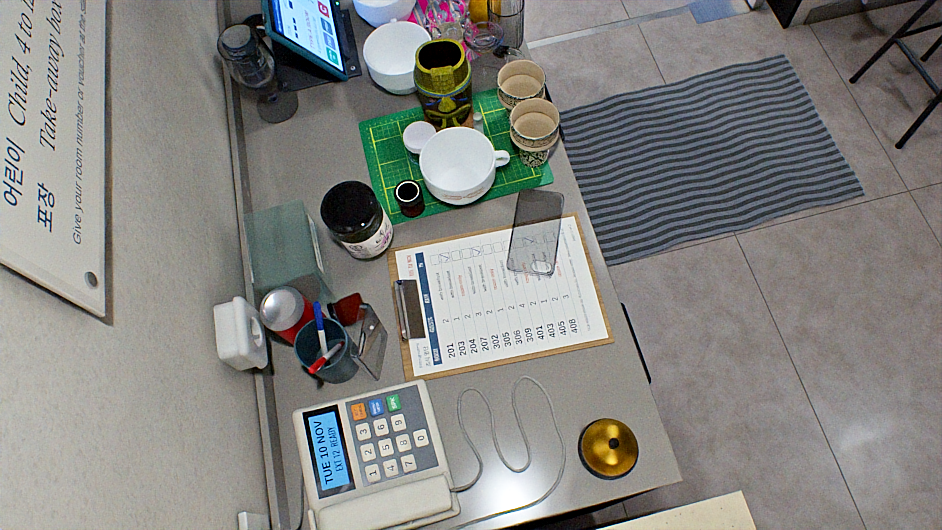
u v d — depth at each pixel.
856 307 1.896
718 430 1.785
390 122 1.142
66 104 0.567
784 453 1.749
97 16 0.670
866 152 2.099
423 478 0.872
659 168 2.118
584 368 0.950
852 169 2.078
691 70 2.274
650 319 1.924
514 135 1.008
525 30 2.394
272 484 0.869
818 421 1.776
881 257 1.953
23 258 0.458
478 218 1.059
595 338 0.962
